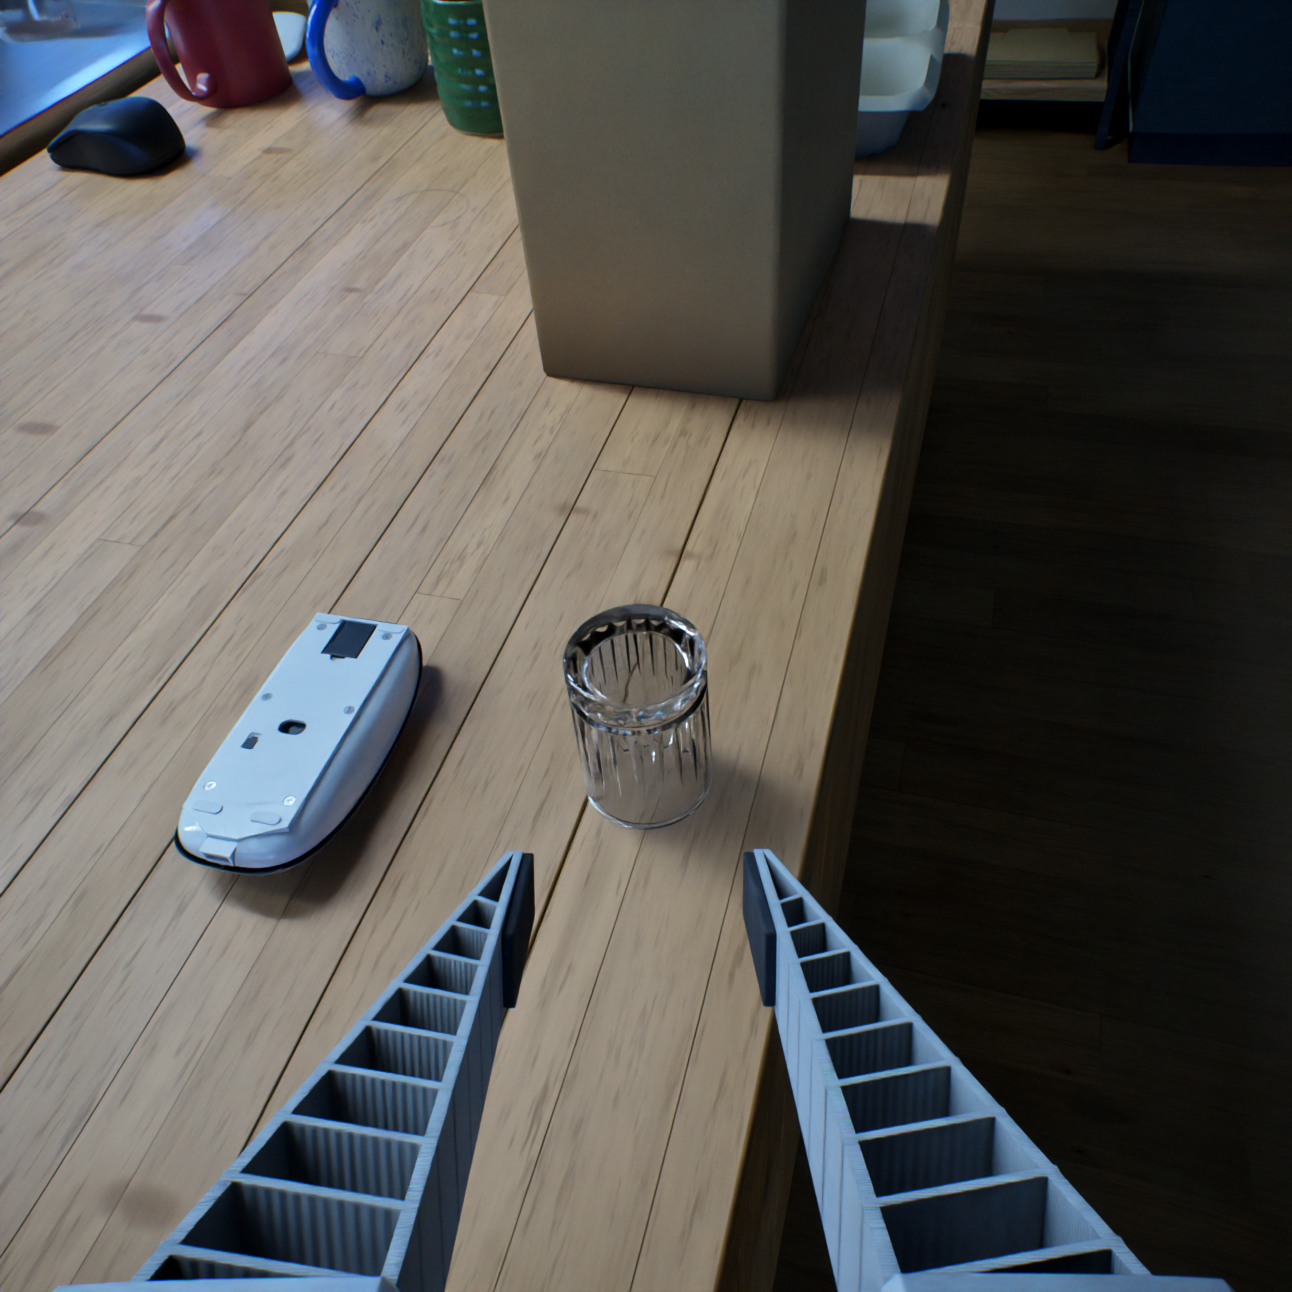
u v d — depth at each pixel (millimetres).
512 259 637
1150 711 1443
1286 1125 1077
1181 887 1262
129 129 746
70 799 379
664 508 466
